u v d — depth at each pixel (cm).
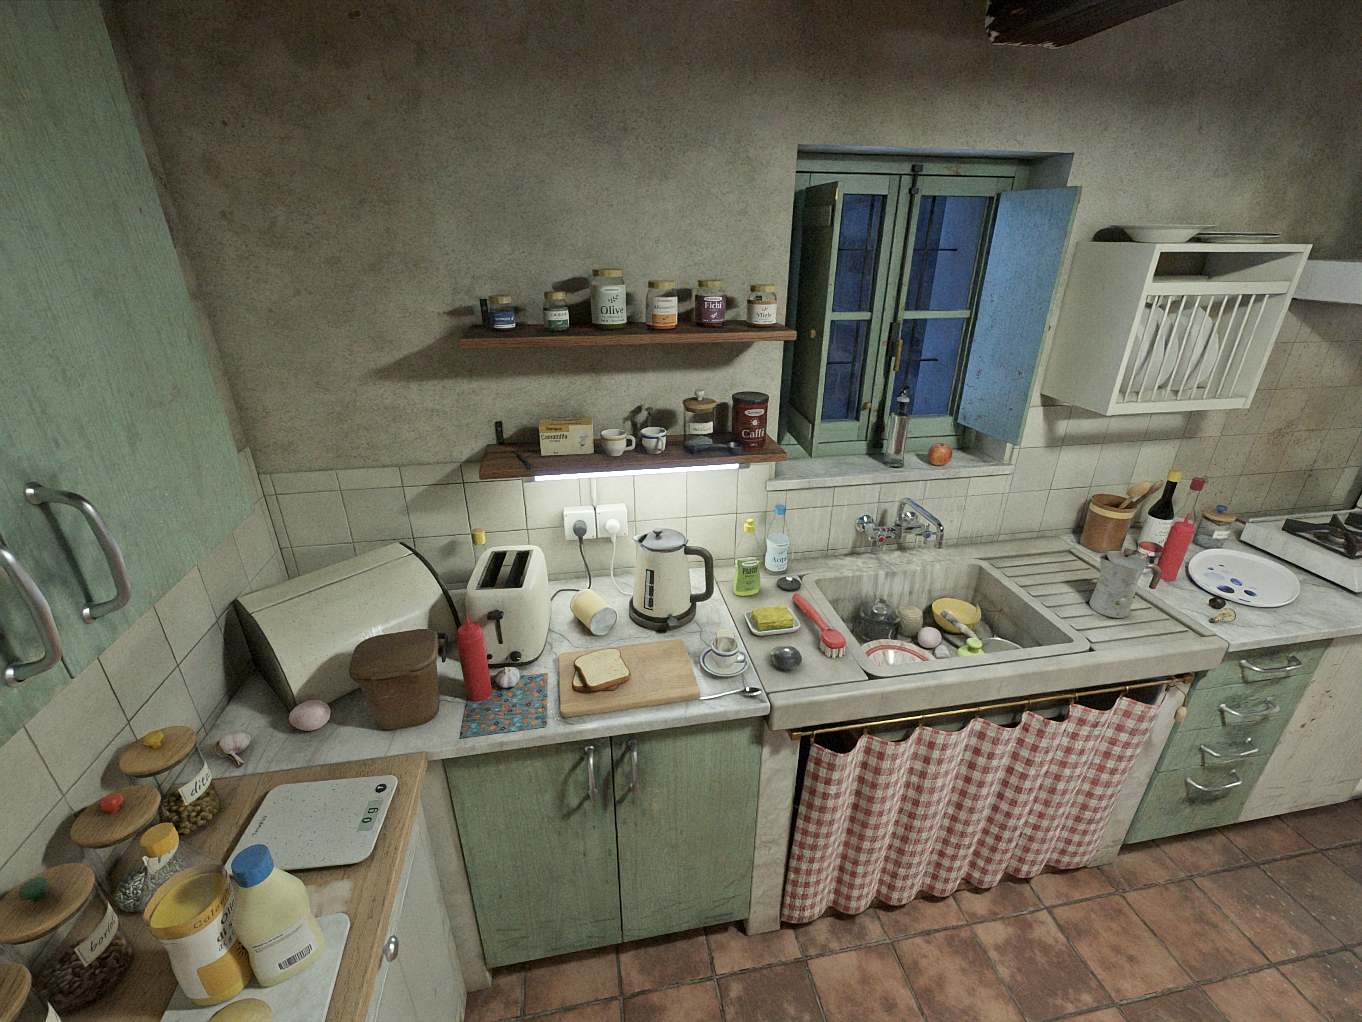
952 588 191.0
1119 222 167.5
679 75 134.6
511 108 131.4
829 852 158.3
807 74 139.1
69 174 61.7
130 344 68.6
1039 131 153.8
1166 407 165.1
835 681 138.9
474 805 132.4
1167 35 150.4
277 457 150.9
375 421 152.0
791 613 160.7
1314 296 174.2
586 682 131.6
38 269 57.2
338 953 85.2
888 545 195.5
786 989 160.3
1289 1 152.4
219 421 84.8
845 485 183.7
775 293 157.8
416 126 129.5
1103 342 161.3
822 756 141.2
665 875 153.4
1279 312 159.6
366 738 122.5
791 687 137.0
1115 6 119.4
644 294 151.9
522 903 147.7
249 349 140.4
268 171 127.8
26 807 83.7
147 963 84.9
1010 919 177.0
